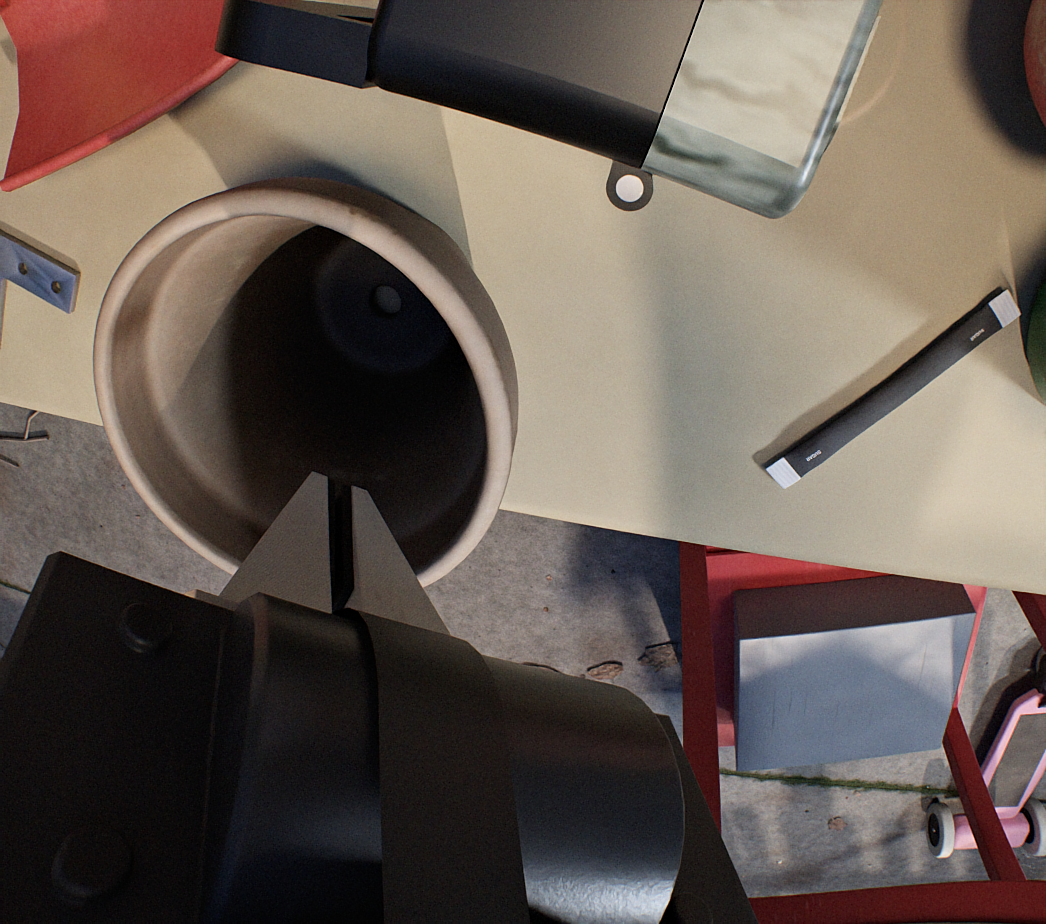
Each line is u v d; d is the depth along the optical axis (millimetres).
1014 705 1181
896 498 278
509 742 67
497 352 170
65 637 67
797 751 1013
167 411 206
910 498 277
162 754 63
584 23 86
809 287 246
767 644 921
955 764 1004
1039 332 226
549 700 75
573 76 90
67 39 225
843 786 1407
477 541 190
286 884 52
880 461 272
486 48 89
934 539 284
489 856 55
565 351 268
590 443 284
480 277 259
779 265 244
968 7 194
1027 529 276
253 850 51
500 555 1218
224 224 176
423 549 202
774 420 270
